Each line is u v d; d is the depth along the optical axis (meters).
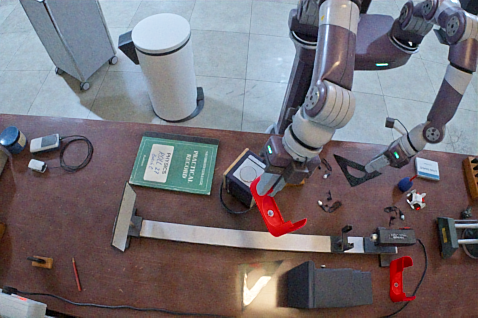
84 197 0.910
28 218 0.858
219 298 0.783
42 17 1.659
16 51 2.479
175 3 2.848
